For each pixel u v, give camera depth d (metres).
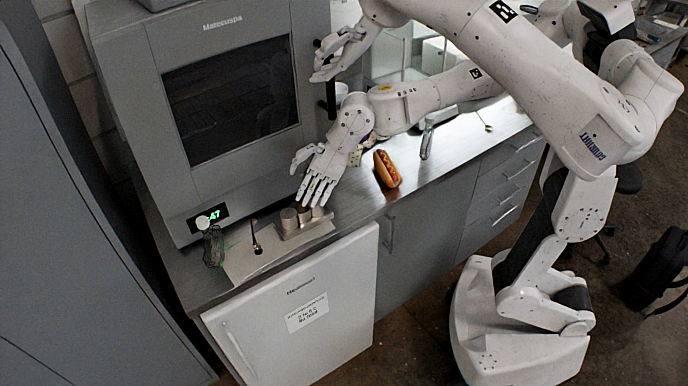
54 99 0.717
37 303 0.829
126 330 1.085
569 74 0.350
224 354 1.109
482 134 1.320
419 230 1.376
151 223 1.048
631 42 0.593
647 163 2.633
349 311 1.328
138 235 1.379
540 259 1.084
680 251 1.430
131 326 1.090
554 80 0.358
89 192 0.785
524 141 1.515
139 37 0.607
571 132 0.374
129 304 1.039
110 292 0.971
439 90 0.825
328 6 0.803
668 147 2.804
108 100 1.062
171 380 1.373
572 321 1.264
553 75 0.356
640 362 1.505
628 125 0.332
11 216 0.681
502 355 1.270
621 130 0.335
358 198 1.103
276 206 1.087
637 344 1.577
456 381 1.419
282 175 1.031
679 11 4.104
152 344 1.194
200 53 0.700
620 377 1.469
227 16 0.687
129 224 1.254
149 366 1.247
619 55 0.587
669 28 2.596
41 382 0.967
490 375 1.236
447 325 1.775
